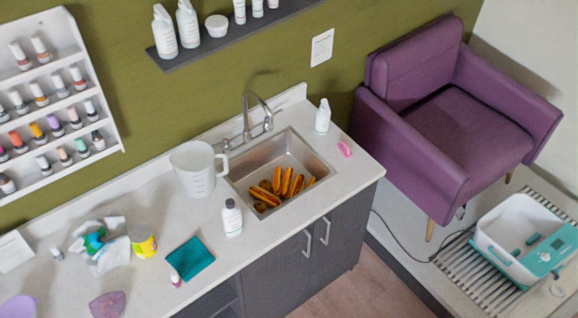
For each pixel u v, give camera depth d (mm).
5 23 1257
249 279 1872
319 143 2043
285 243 1866
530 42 2586
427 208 2383
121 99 1618
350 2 2013
